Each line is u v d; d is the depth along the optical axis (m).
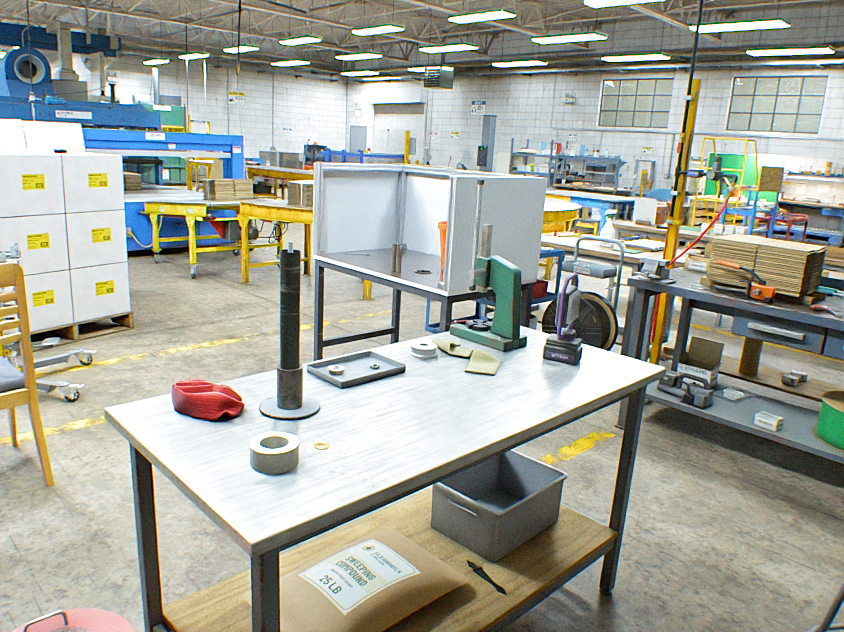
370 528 2.145
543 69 17.509
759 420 3.277
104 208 4.664
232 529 1.102
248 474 1.274
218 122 20.971
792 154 13.744
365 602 1.663
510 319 2.158
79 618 1.404
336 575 1.741
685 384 3.841
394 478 1.294
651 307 4.371
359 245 4.375
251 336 5.029
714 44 14.573
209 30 20.068
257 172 14.198
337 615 1.623
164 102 18.391
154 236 7.518
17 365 3.813
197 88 20.232
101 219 4.660
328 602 1.658
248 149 21.930
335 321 5.583
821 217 13.512
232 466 1.301
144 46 18.513
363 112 23.677
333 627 1.594
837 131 13.062
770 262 3.126
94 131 7.426
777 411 3.489
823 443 3.105
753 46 13.982
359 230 4.346
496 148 19.525
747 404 3.570
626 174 16.615
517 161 17.388
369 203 4.352
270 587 1.159
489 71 19.250
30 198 4.198
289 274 1.493
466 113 20.175
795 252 3.041
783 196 13.997
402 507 2.282
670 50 15.323
